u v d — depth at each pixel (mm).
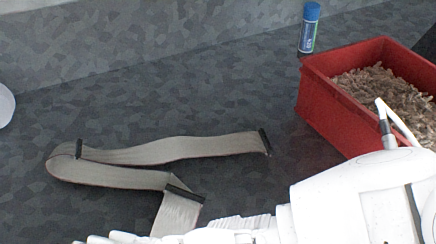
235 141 735
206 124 778
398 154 424
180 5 875
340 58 789
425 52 950
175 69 887
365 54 813
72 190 667
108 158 702
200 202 633
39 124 764
